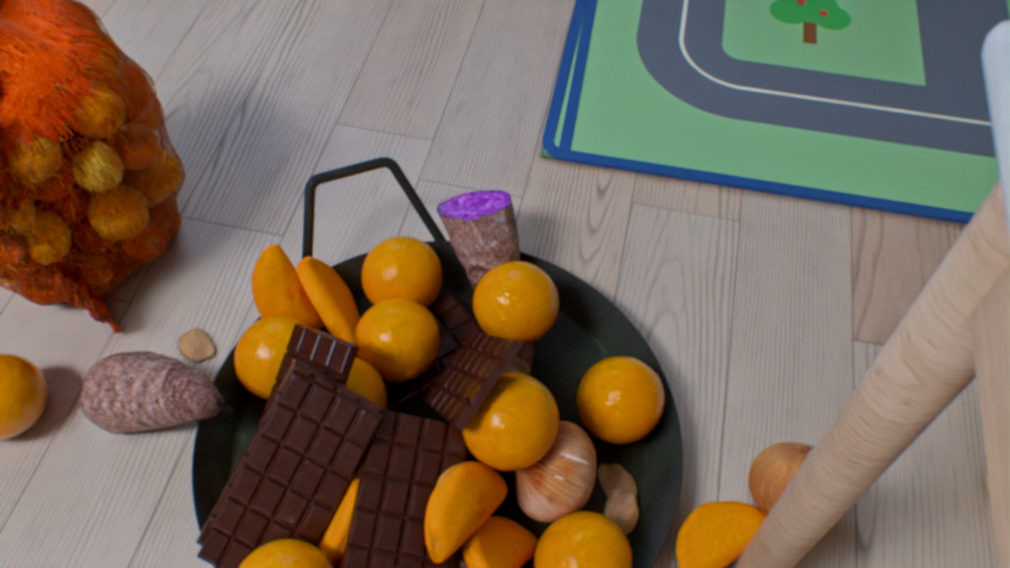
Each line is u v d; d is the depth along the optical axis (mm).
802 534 554
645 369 715
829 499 506
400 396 759
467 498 624
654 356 760
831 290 846
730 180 918
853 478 477
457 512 615
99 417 719
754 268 860
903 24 1073
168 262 854
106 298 829
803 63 1029
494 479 655
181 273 847
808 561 693
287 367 701
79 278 766
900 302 839
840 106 987
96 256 757
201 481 694
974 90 1006
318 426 639
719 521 686
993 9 1092
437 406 692
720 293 842
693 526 681
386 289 770
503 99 994
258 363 716
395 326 721
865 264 865
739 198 913
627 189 918
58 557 687
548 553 632
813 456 504
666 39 1050
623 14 1076
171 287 837
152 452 739
